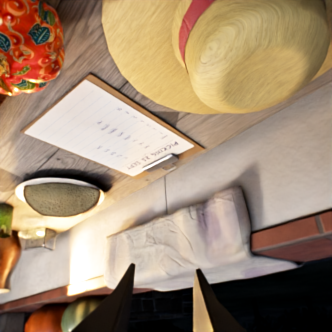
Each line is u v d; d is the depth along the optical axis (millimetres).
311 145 558
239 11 302
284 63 335
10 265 1088
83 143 643
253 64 333
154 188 890
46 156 689
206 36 326
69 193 784
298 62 332
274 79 359
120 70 466
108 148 668
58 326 1244
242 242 585
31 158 693
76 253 1154
